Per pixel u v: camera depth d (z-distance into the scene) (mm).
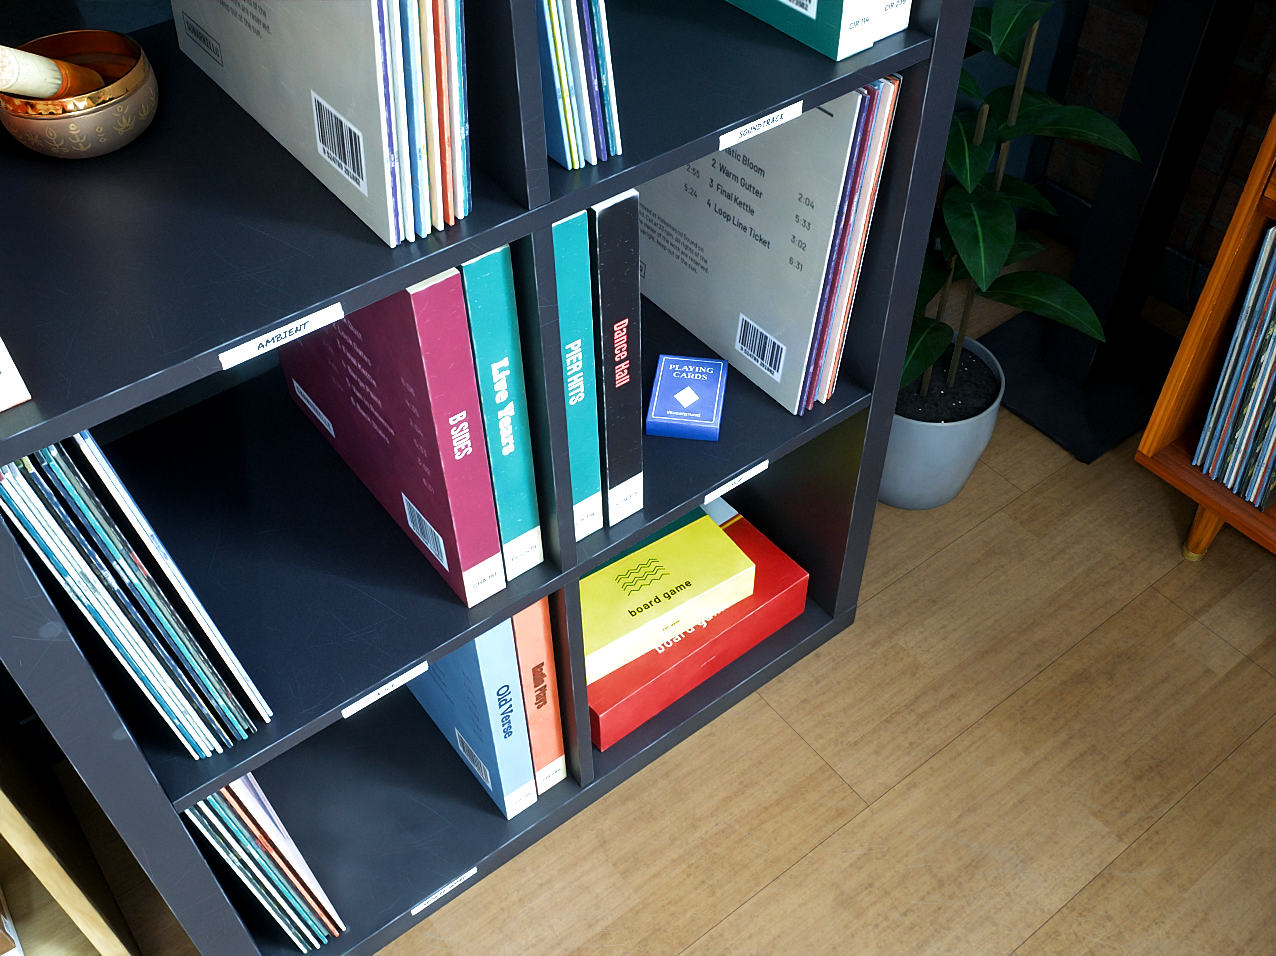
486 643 1018
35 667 708
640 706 1278
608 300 860
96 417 637
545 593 998
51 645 705
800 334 1070
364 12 628
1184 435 1439
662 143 793
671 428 1097
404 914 1166
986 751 1319
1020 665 1395
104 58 824
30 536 682
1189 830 1252
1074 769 1303
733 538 1392
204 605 981
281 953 1141
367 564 1008
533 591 986
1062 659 1400
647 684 1258
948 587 1475
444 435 837
